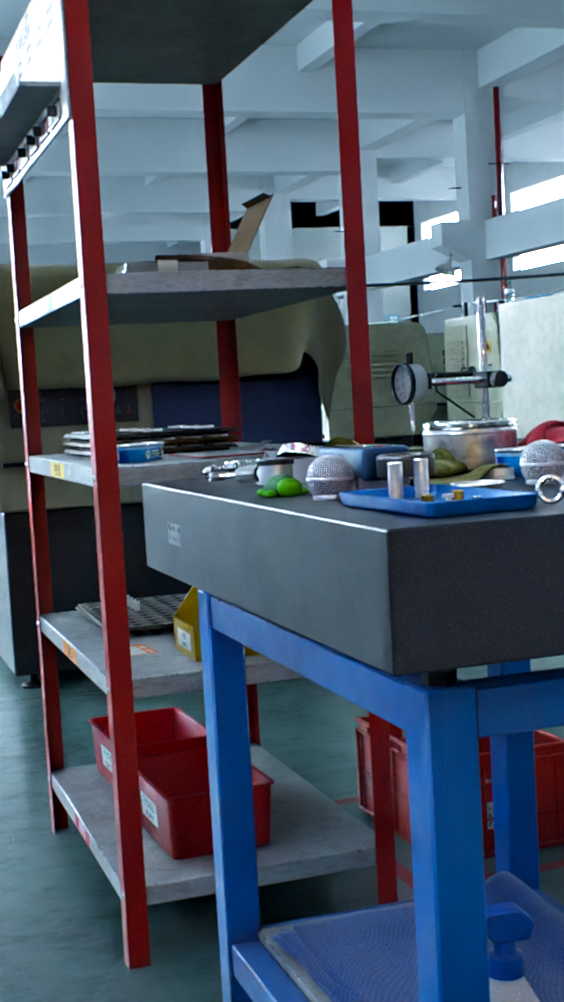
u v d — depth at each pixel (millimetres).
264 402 4873
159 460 2429
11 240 3020
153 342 4678
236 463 1883
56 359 4582
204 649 1901
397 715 1262
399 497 1295
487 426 1734
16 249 3044
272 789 2879
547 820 2830
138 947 2344
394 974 1724
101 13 2536
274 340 4804
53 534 4742
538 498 1234
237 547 1506
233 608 1762
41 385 4572
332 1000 1680
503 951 1326
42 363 4567
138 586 4847
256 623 1669
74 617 3032
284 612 1364
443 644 1115
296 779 2944
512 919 1324
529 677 1238
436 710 1189
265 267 4814
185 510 1716
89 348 2258
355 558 1165
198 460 2338
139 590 4849
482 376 1920
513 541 1130
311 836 2558
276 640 1597
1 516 4740
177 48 2817
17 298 3016
